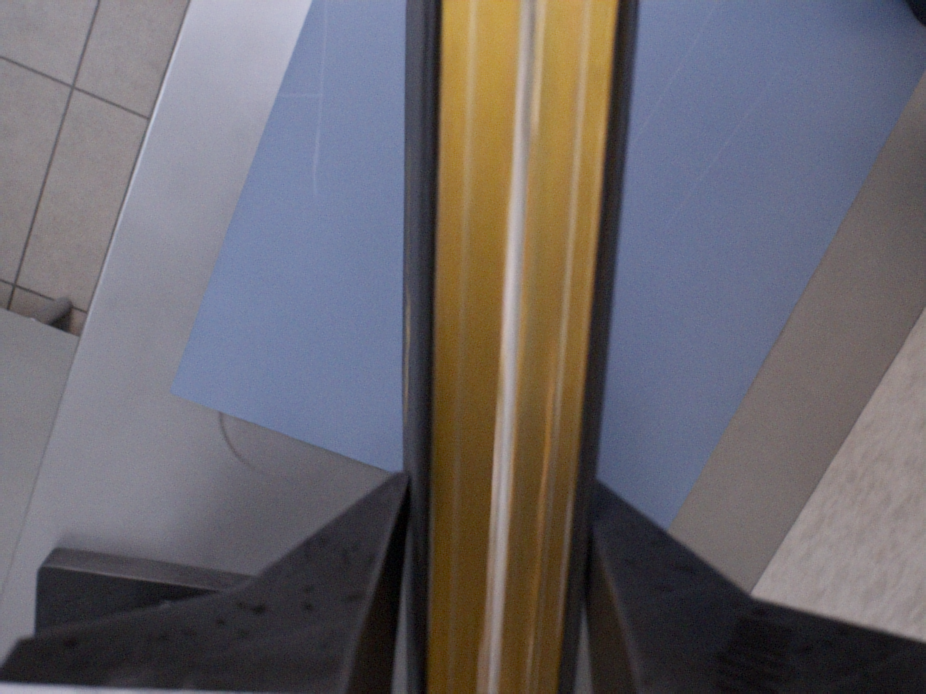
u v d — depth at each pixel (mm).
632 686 78
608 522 112
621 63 91
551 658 118
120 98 1134
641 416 365
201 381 341
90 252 1198
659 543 105
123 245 322
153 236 322
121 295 329
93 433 346
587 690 415
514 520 110
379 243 329
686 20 313
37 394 928
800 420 377
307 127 313
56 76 1117
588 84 93
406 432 181
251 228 323
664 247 341
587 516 108
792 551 390
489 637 116
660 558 101
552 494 110
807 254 348
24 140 1139
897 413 358
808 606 365
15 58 1104
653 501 380
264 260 327
